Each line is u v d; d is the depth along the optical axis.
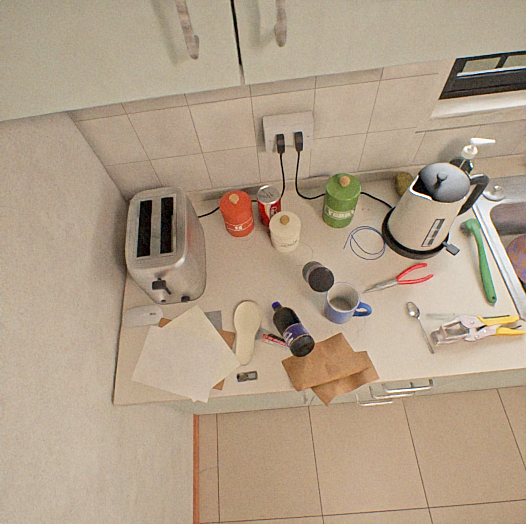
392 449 1.512
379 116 0.854
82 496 0.692
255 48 0.386
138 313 0.914
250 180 1.036
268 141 0.852
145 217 0.894
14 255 0.578
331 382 0.785
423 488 1.436
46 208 0.677
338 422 1.583
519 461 1.443
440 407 1.567
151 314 0.911
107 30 0.357
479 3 0.357
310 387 0.807
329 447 1.541
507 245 1.106
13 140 0.602
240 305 0.906
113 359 0.890
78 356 0.735
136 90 0.421
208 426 1.631
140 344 0.900
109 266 0.923
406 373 0.804
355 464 1.501
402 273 0.905
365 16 0.363
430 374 0.797
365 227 0.991
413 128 0.895
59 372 0.665
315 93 0.785
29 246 0.617
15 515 0.519
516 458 1.449
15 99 0.419
